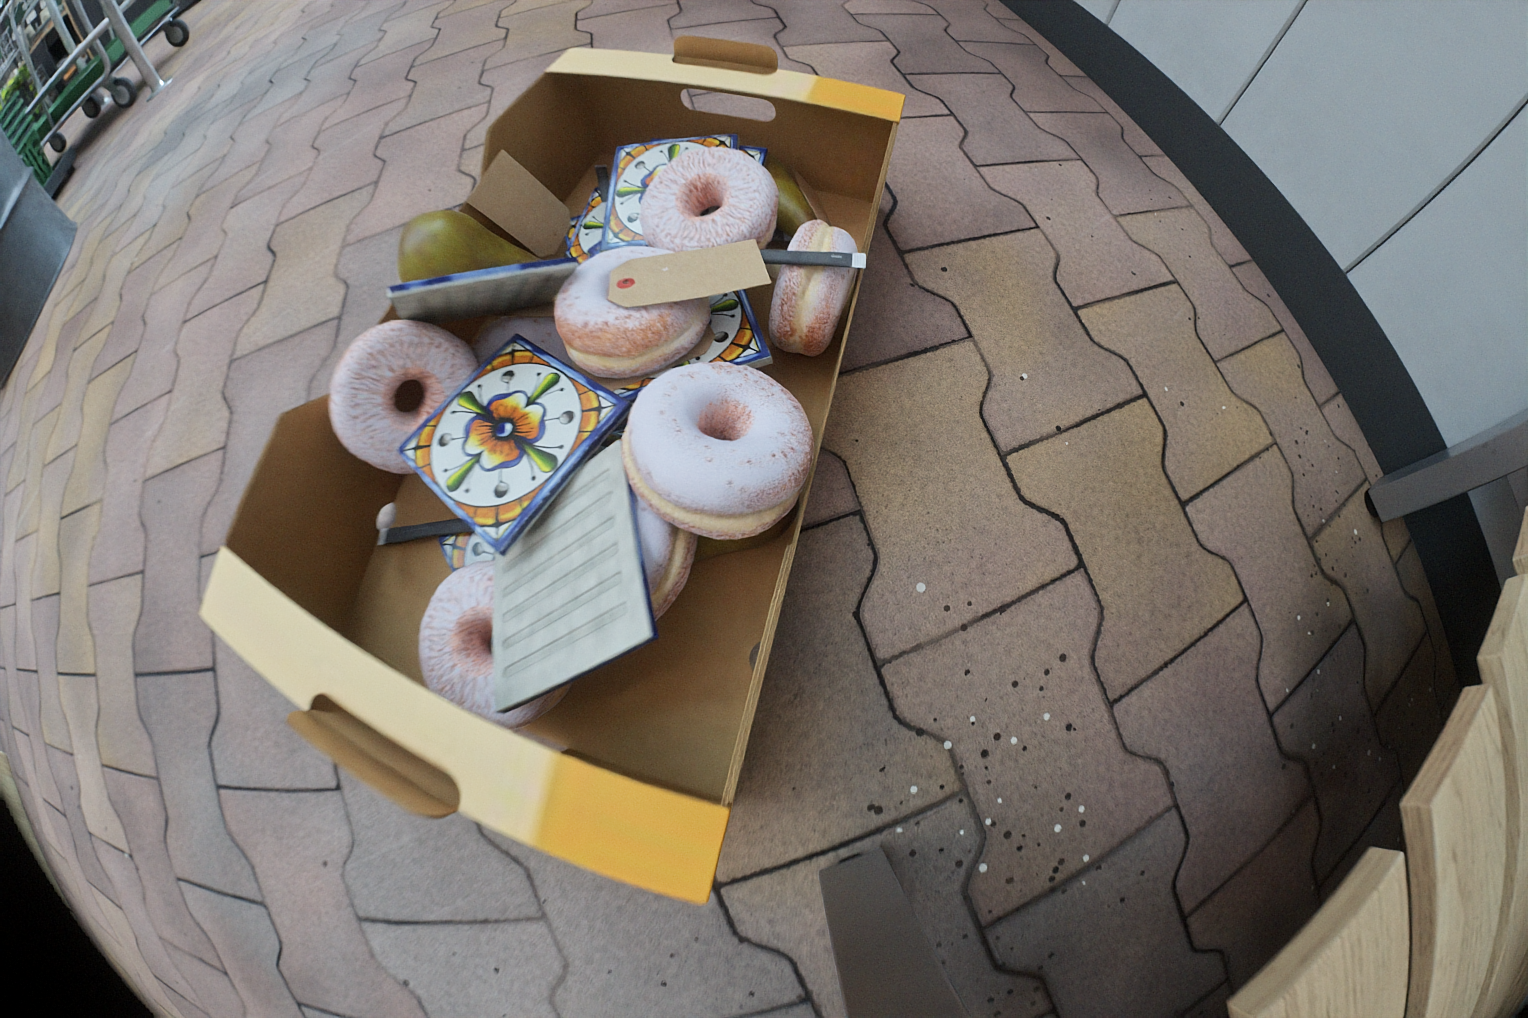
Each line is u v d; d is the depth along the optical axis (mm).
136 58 445
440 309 251
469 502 213
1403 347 350
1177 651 296
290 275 356
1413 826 80
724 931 193
